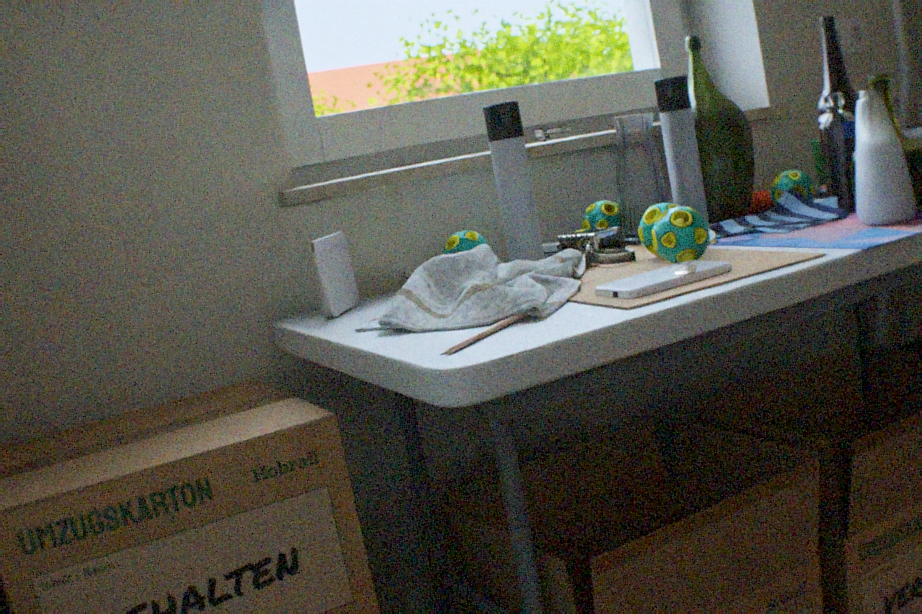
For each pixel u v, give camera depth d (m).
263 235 1.471
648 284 1.097
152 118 1.381
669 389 1.848
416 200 1.583
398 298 1.190
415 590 1.631
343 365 1.158
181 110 1.400
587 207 1.734
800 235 1.353
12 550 0.979
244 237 1.458
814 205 1.510
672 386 1.851
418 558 1.629
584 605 1.530
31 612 0.991
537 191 1.685
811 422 1.743
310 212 1.503
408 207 1.577
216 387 1.454
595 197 1.740
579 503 1.527
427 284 1.226
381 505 1.591
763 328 1.111
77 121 1.332
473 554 1.363
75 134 1.332
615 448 1.566
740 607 1.261
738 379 1.929
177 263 1.414
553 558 1.145
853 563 1.371
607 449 1.559
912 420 1.365
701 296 1.047
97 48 1.336
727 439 1.473
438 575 1.400
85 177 1.343
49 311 1.333
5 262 1.300
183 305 1.423
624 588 1.146
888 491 1.379
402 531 1.612
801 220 1.454
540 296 1.096
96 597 1.026
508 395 0.961
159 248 1.400
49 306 1.333
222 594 1.096
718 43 2.003
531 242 1.476
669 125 1.553
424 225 1.592
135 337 1.393
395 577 1.612
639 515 1.574
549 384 0.981
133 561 1.044
